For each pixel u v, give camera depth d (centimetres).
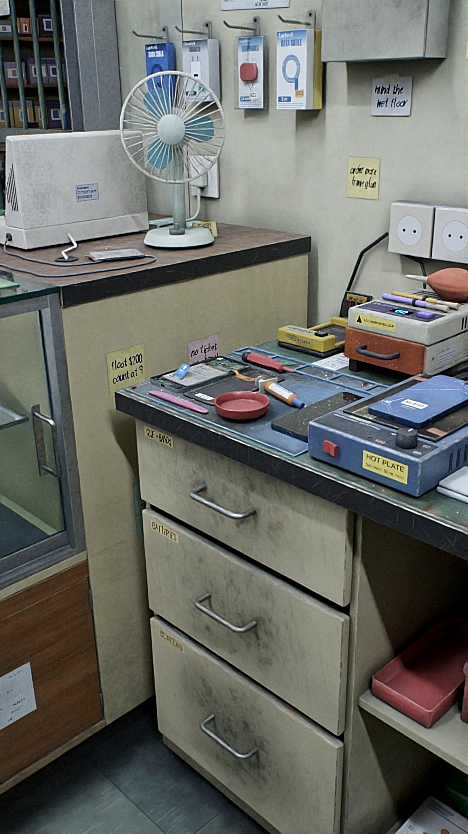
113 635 141.7
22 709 131.4
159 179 136.5
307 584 102.9
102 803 140.5
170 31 163.9
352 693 105.3
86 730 143.6
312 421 93.7
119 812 138.7
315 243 152.1
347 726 108.0
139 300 125.5
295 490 99.3
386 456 86.5
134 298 124.6
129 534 137.8
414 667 111.1
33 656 130.0
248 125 155.8
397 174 134.7
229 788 132.8
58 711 137.4
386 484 87.7
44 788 143.7
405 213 131.5
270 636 112.0
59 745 139.8
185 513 118.7
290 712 114.7
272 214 158.0
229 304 140.0
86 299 117.6
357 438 89.1
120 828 135.6
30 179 135.7
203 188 168.7
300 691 110.6
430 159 129.5
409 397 96.9
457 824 122.5
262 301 145.9
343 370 125.7
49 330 115.8
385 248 140.8
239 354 132.3
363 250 142.8
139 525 138.9
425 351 113.5
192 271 130.9
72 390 121.0
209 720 128.8
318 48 136.4
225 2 150.9
